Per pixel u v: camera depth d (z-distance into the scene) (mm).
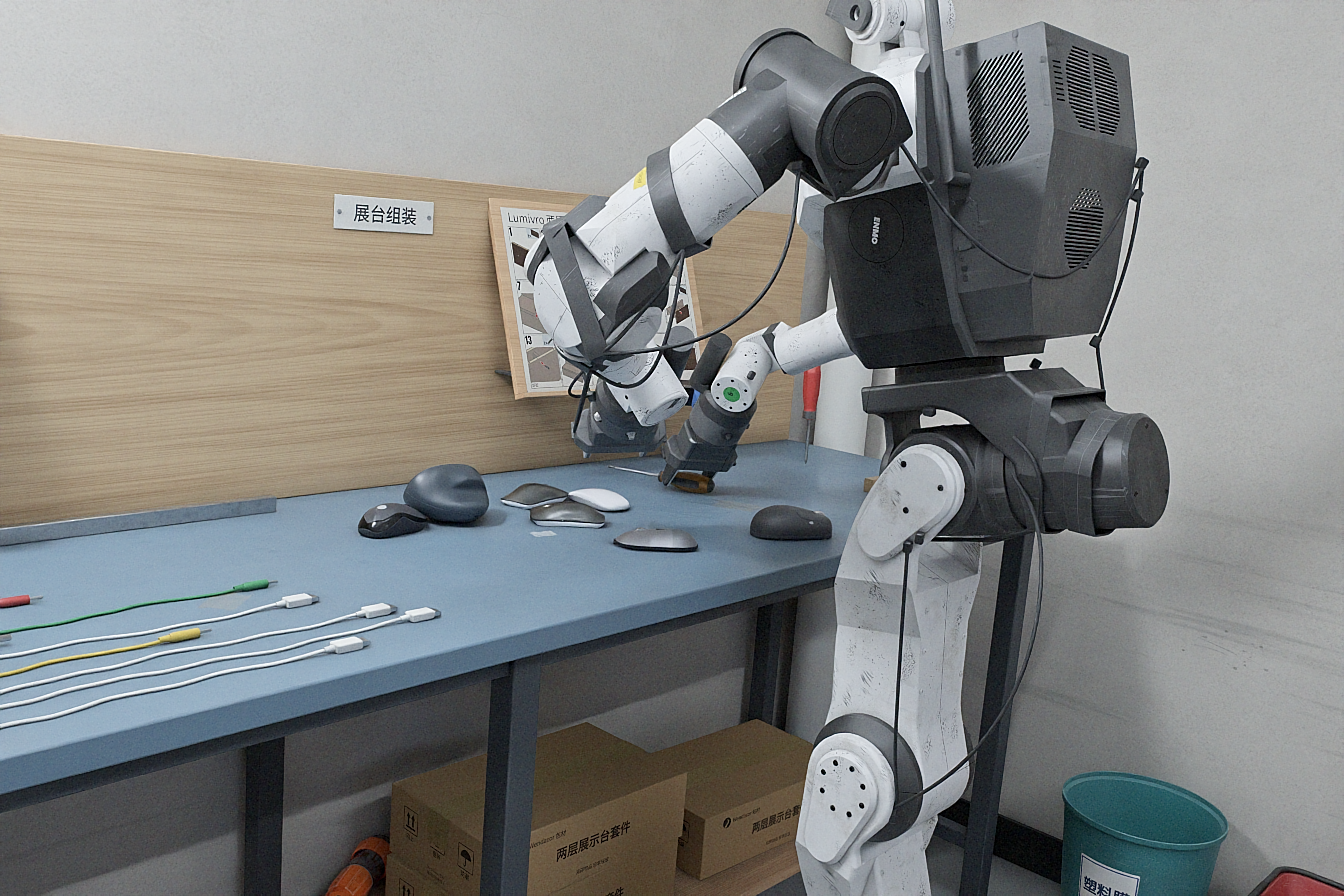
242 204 1616
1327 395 2023
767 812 2110
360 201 1742
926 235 1197
